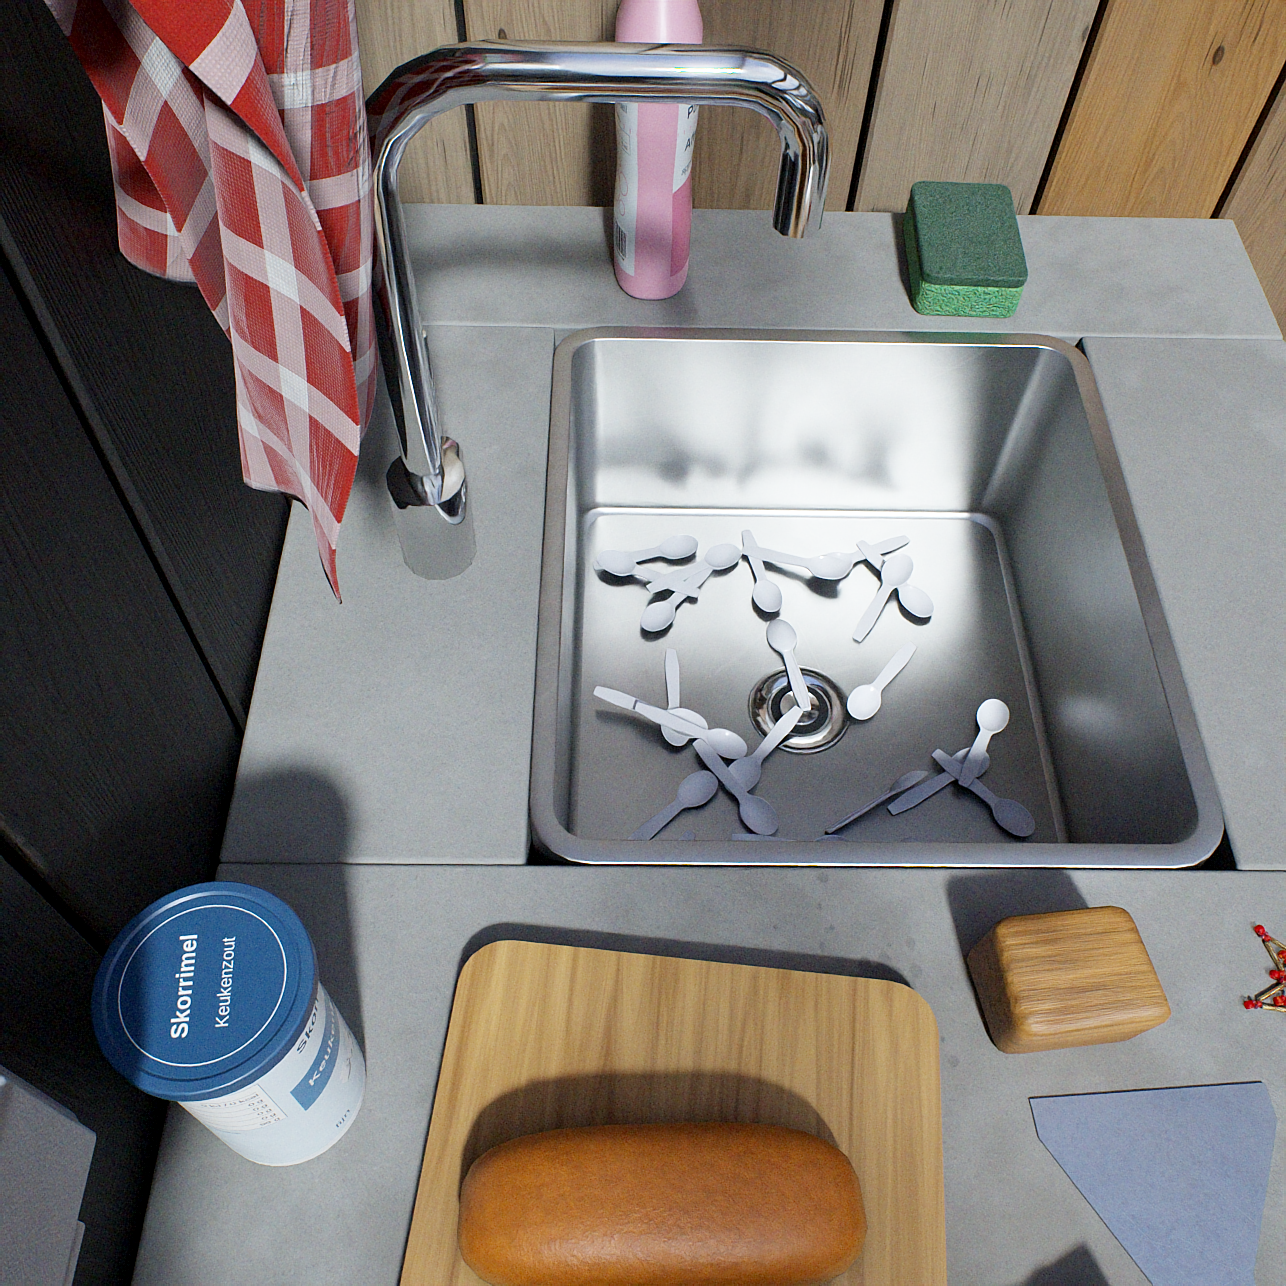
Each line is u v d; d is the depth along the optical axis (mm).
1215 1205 477
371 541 652
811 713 780
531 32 770
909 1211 459
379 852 552
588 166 849
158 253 432
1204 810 573
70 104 402
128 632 457
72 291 405
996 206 775
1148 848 562
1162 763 612
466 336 742
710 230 805
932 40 774
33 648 383
